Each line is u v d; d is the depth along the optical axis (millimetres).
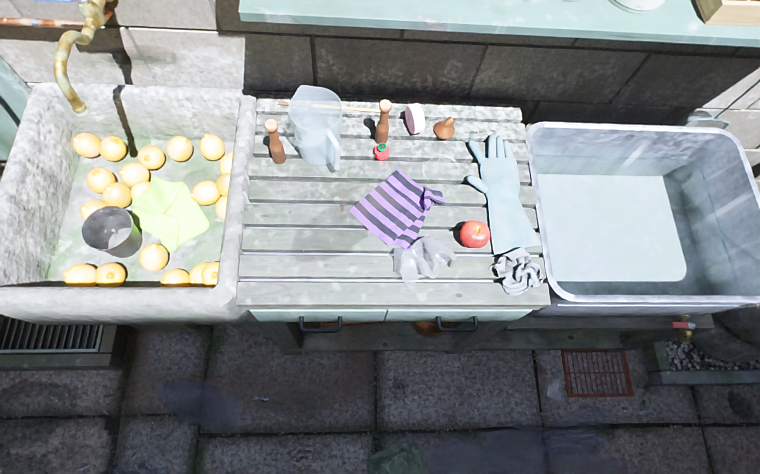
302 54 1104
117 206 1101
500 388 1763
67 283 1072
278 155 1066
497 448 1682
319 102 1179
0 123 1283
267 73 1161
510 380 1777
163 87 1133
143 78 1169
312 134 1148
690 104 1306
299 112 1165
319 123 1154
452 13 787
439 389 1743
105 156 1214
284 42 1069
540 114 1336
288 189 1078
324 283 1001
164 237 1170
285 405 1678
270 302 976
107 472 1556
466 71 1170
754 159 1592
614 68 1171
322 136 1157
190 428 1625
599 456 1700
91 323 1104
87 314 1010
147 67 1142
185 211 1214
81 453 1569
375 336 1659
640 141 1321
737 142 1283
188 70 1146
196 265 1120
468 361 1791
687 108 1328
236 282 987
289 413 1669
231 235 1003
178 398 1658
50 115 1125
